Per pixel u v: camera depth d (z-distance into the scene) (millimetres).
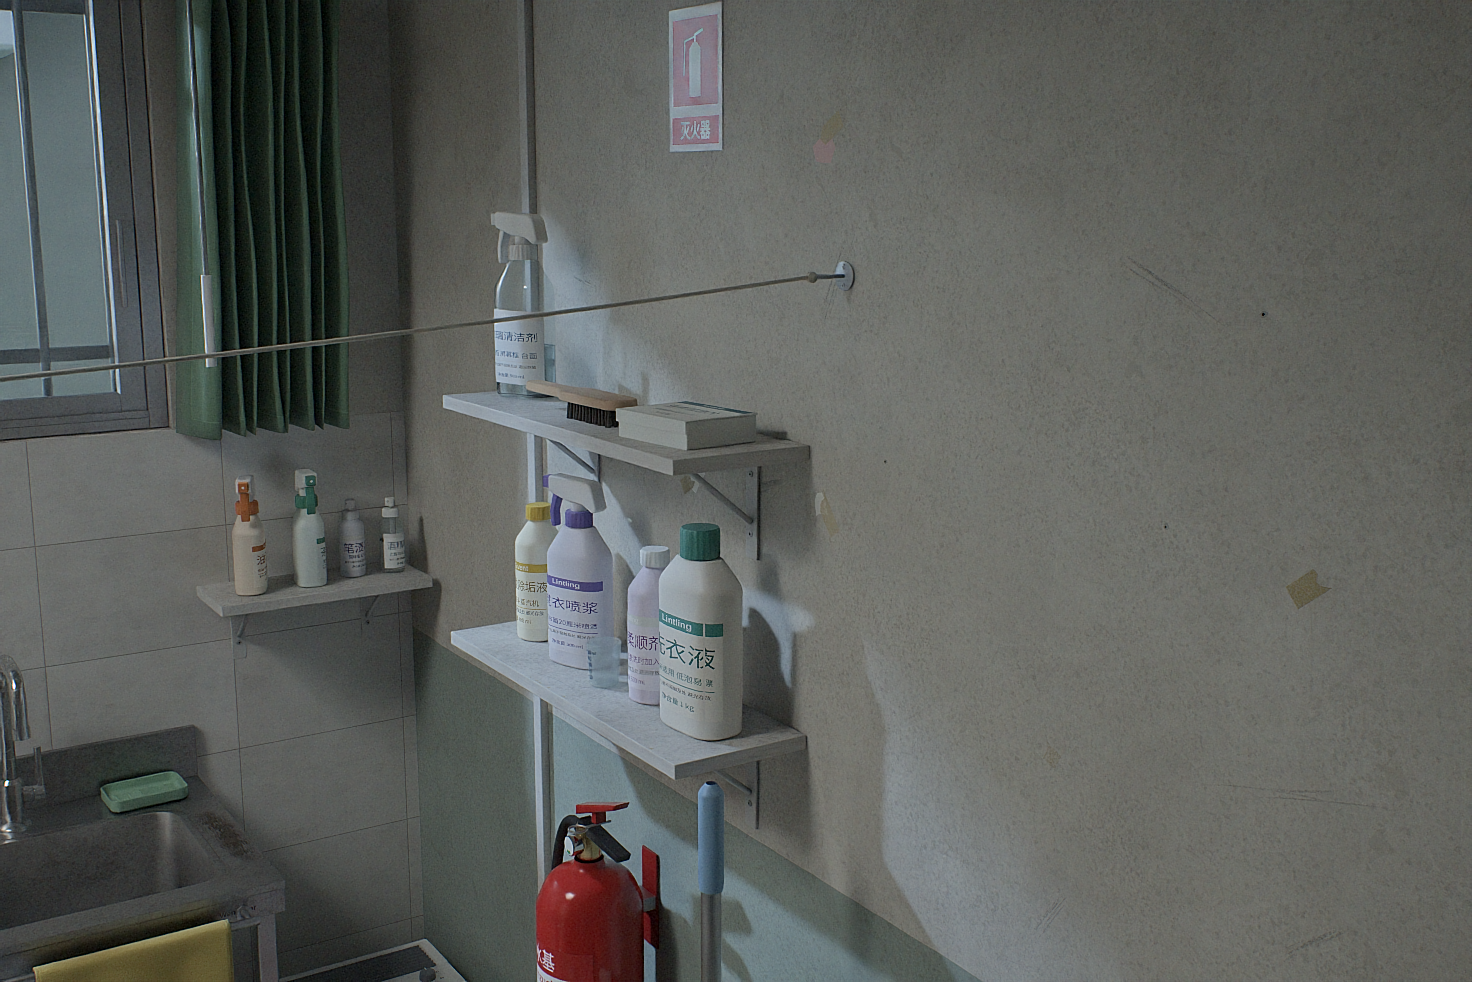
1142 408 1312
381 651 2810
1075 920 1444
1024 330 1422
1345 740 1176
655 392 2002
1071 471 1390
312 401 2575
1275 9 1163
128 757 2578
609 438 1766
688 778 2032
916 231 1536
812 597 1751
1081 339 1363
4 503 2423
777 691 1831
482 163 2377
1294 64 1154
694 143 1860
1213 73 1216
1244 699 1253
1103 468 1357
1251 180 1196
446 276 2539
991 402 1469
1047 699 1446
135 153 2471
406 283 2690
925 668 1593
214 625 2635
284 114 2488
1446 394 1078
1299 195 1162
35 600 2471
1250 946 1273
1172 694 1316
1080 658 1404
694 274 1893
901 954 1677
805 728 1789
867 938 1728
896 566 1617
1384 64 1092
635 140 1980
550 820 2411
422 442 2702
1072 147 1349
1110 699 1378
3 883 2384
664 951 2137
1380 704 1147
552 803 2398
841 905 1764
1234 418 1233
